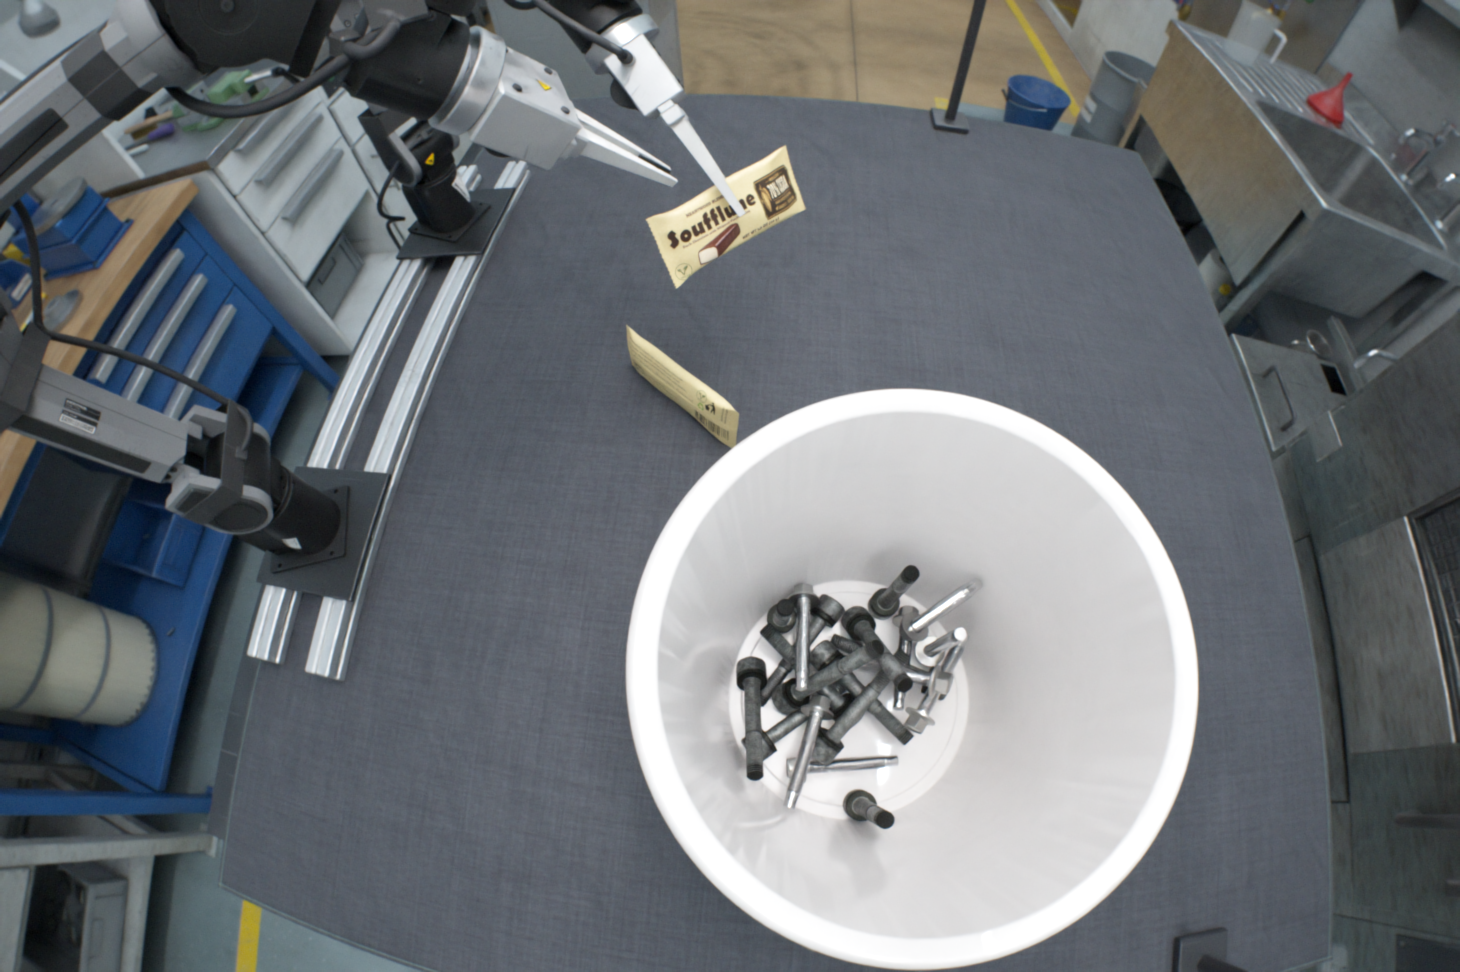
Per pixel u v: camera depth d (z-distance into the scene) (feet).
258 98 3.183
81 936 2.455
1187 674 0.767
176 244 3.031
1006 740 1.267
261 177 3.414
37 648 2.450
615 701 1.581
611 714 1.565
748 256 2.288
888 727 1.432
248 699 1.542
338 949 3.236
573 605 1.698
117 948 2.478
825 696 1.492
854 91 7.679
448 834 1.403
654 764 0.733
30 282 2.573
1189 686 0.757
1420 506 1.457
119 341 2.649
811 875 0.850
